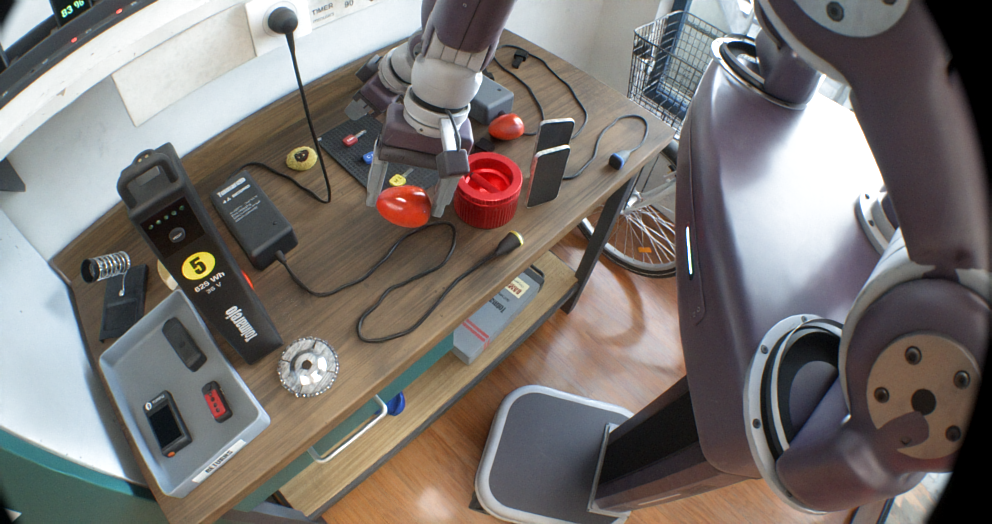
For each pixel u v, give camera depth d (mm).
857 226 294
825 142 353
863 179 331
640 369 1617
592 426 1254
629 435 1042
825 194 310
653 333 1700
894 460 121
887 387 121
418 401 1295
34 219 564
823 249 276
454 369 1355
